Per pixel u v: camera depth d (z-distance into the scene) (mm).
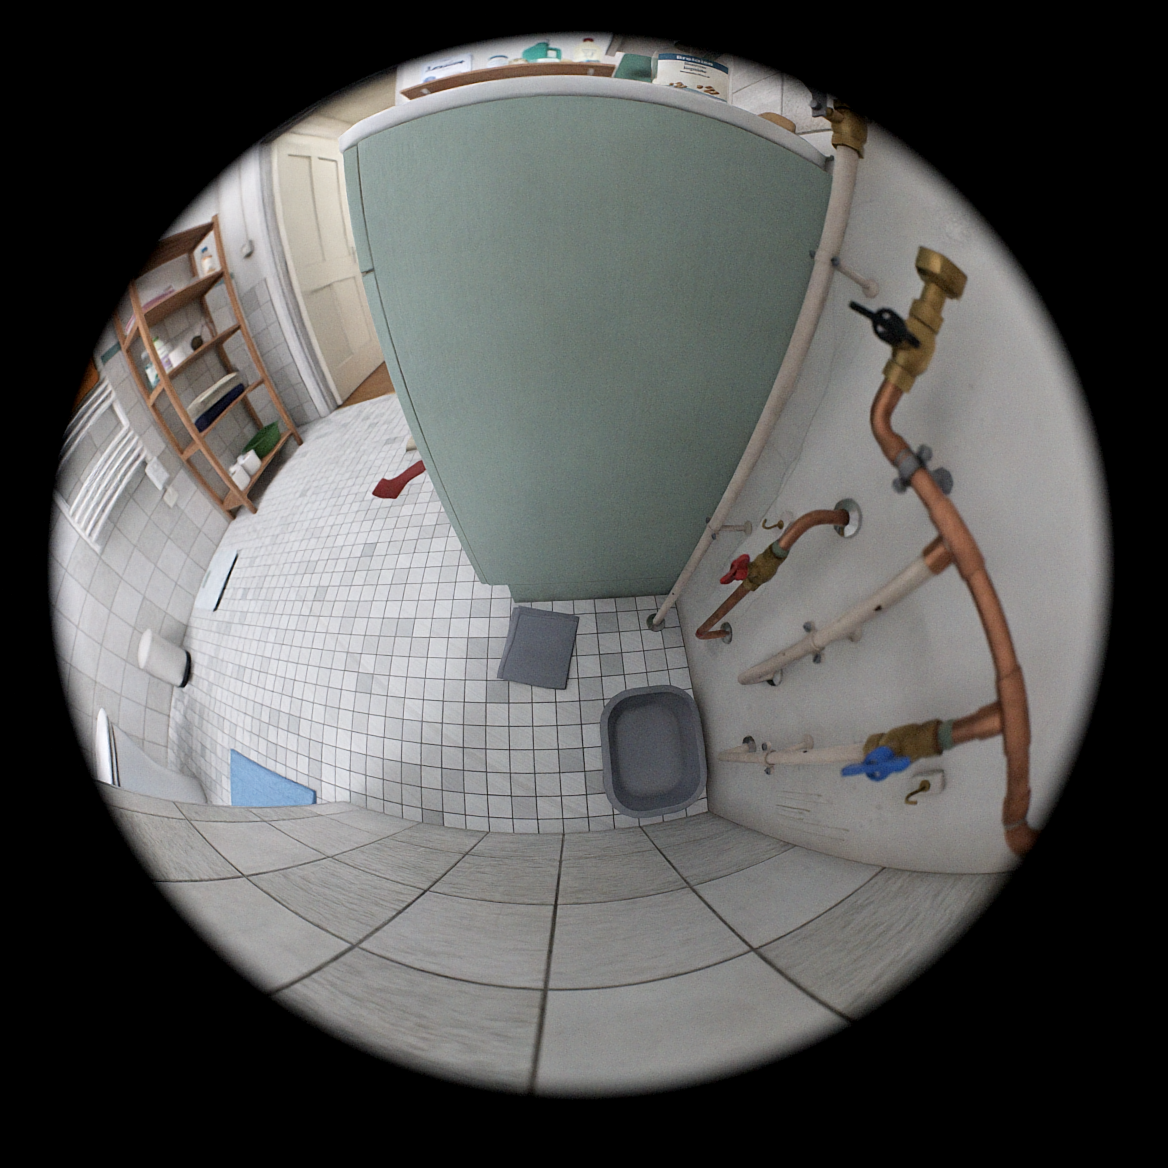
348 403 1382
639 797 474
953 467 90
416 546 790
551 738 547
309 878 105
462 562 764
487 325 214
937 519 83
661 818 454
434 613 684
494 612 693
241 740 406
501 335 225
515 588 645
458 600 705
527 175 93
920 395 102
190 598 578
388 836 306
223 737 384
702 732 501
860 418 172
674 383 279
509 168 85
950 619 101
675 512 466
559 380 274
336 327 1109
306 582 710
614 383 280
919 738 78
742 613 418
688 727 524
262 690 508
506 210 121
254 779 351
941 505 80
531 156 77
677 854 286
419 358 228
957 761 62
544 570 590
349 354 1334
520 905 178
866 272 91
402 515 853
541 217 130
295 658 580
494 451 345
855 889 73
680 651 650
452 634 658
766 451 329
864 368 148
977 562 58
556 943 115
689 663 627
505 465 365
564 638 657
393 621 666
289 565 740
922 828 63
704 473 395
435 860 261
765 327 210
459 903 165
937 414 92
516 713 572
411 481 938
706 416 315
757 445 261
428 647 638
